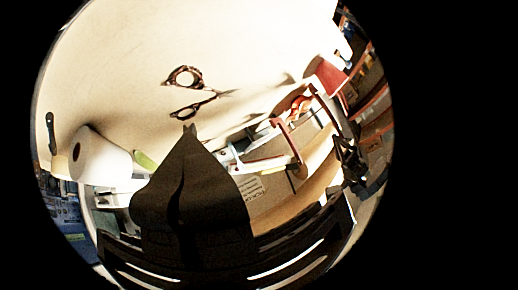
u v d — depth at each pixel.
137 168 0.310
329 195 0.101
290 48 0.102
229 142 0.441
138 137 0.165
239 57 0.107
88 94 0.053
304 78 0.202
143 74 0.081
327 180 0.291
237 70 0.126
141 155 0.200
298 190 0.459
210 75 0.120
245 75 0.139
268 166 0.430
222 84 0.142
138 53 0.060
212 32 0.070
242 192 0.562
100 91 0.063
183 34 0.063
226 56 0.101
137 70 0.073
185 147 0.059
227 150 0.476
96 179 0.067
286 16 0.050
